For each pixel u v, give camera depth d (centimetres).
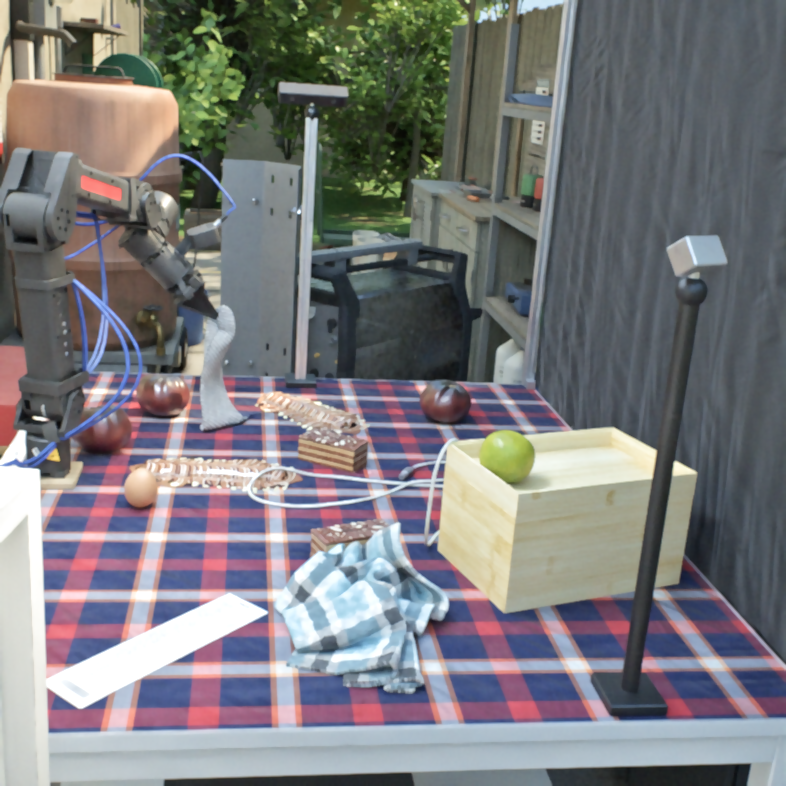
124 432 156.0
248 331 280.1
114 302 342.6
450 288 316.2
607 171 171.5
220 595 117.2
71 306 340.0
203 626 110.4
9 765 58.8
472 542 123.7
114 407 157.2
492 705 100.0
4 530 51.0
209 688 99.5
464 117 709.9
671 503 123.4
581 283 181.3
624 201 163.2
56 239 133.1
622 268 163.4
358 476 155.4
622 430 161.4
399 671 102.3
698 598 124.6
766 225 118.4
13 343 349.6
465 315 321.5
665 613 120.4
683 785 169.7
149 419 174.0
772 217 117.0
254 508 141.3
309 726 94.7
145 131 333.3
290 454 162.5
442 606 114.8
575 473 127.1
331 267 278.0
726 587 125.8
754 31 122.3
